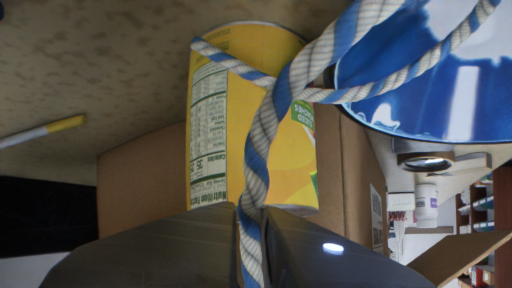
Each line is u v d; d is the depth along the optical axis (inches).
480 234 10.15
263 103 2.31
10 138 5.26
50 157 7.90
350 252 2.37
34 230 9.69
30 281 10.04
